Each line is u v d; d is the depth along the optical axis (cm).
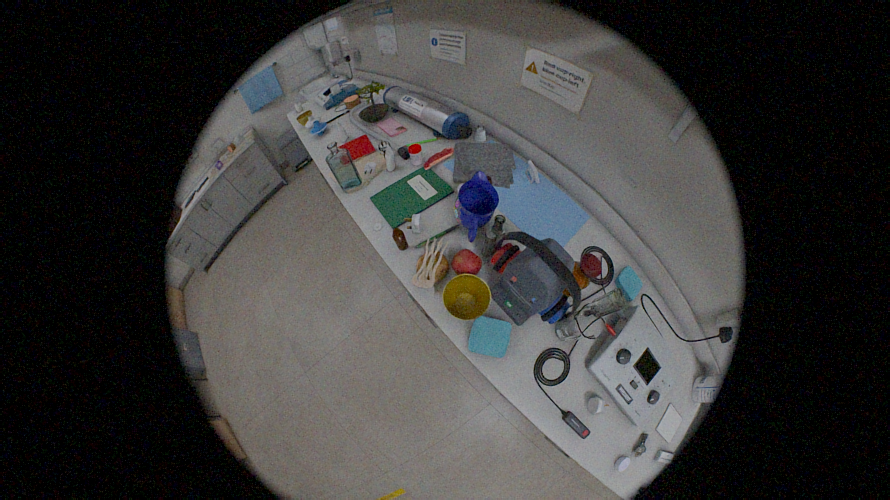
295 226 165.7
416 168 69.6
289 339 131.5
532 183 67.5
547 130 56.7
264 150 143.9
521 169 69.7
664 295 52.1
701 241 32.6
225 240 157.9
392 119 80.7
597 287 55.2
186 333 103.9
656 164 34.6
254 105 105.5
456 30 43.7
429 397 122.2
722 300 30.4
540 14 24.5
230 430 90.0
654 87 21.2
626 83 26.2
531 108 54.4
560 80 39.1
